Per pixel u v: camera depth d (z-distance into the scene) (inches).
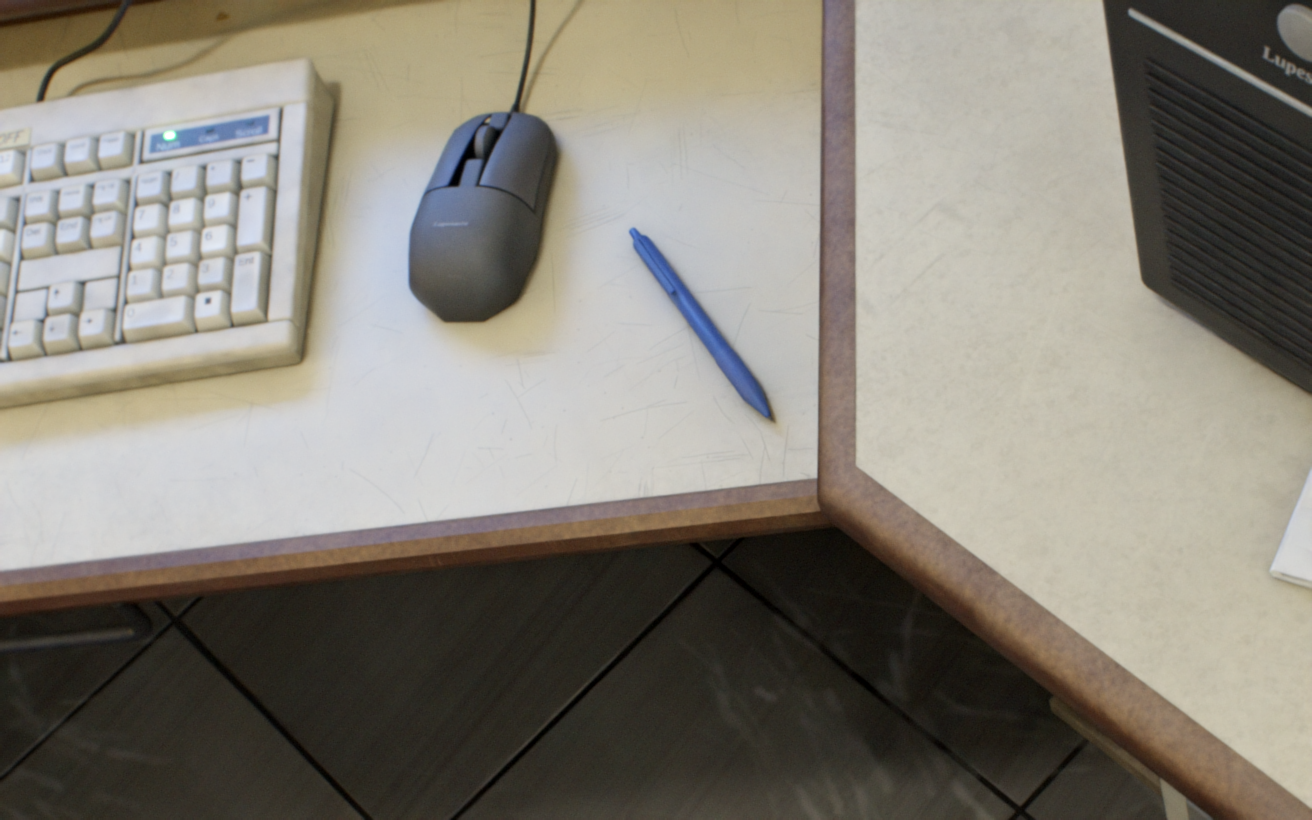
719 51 43.07
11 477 41.29
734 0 43.70
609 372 39.60
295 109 42.78
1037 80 36.30
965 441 33.00
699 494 37.72
